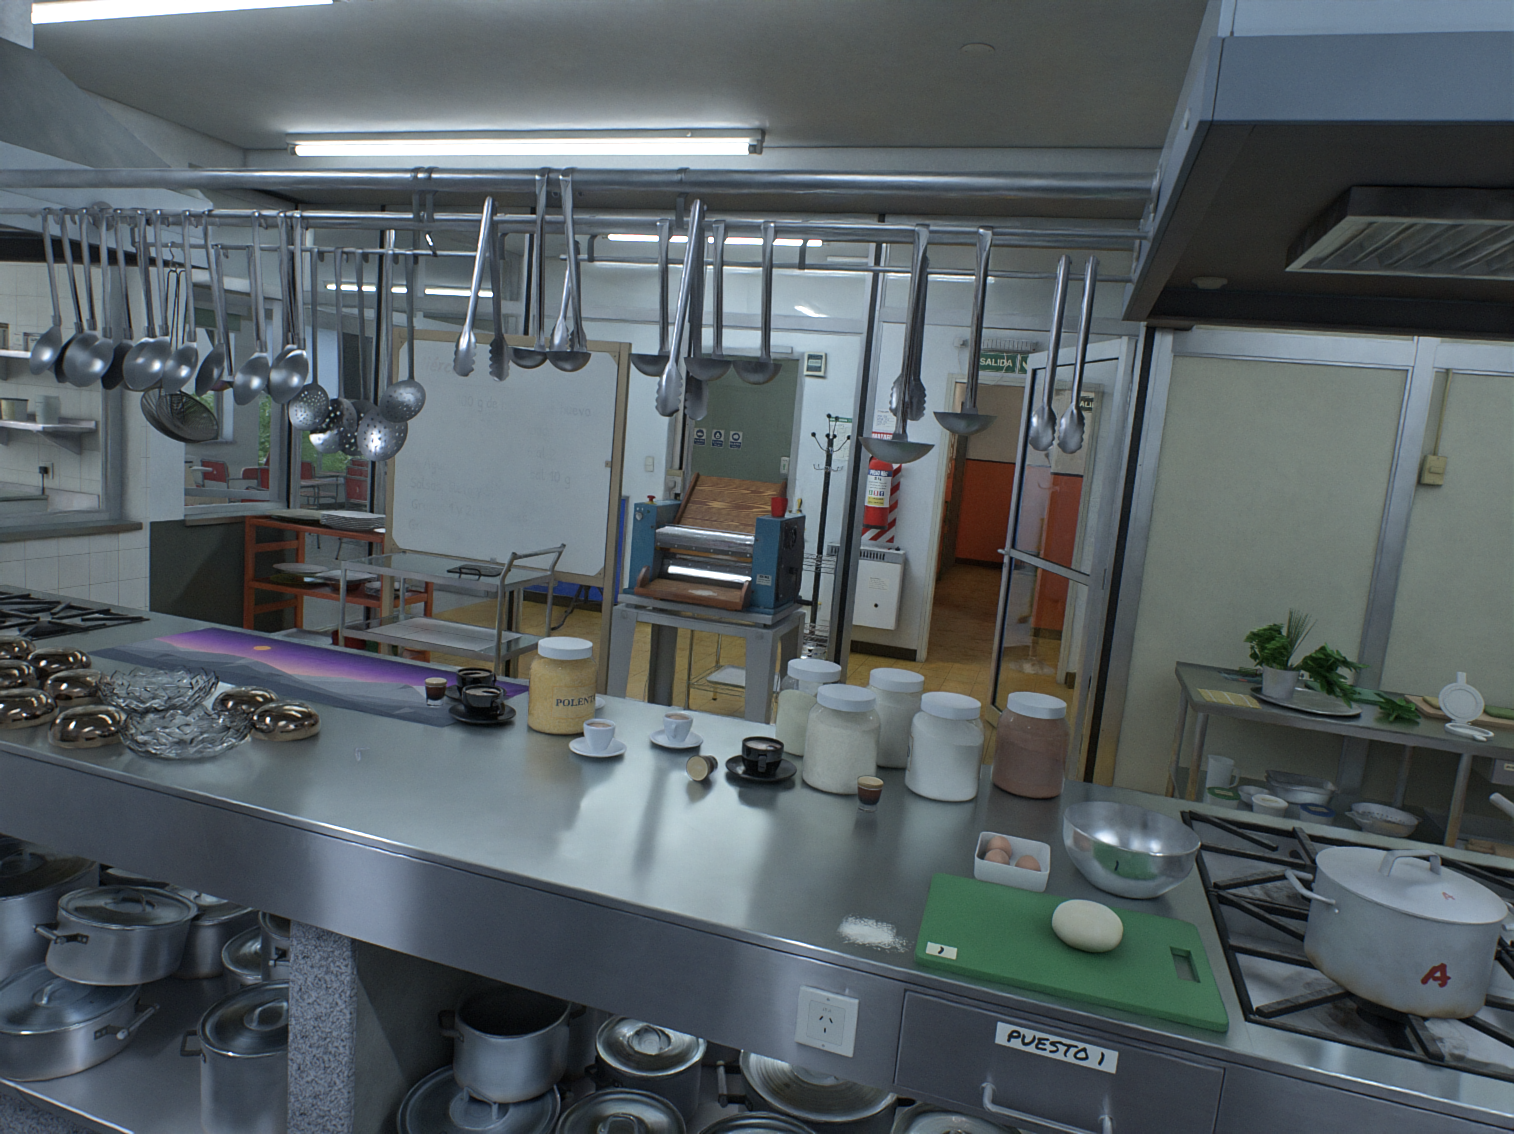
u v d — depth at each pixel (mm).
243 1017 1869
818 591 6998
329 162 4921
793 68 3286
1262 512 4250
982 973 1288
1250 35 884
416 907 1540
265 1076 1785
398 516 4921
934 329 6914
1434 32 828
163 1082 1956
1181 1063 1199
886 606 7053
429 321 6883
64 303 4841
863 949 1340
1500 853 3539
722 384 11104
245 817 1630
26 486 5027
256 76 3854
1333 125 869
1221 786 4151
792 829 1726
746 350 7345
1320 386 4131
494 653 4236
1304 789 3985
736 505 4747
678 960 1405
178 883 1694
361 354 2243
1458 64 825
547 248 7395
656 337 7564
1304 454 4176
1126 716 4512
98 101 4293
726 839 1660
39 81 2385
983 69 3145
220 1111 1788
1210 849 1786
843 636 4868
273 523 5241
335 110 4235
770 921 1395
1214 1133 1200
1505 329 1973
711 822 1725
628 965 1431
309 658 2540
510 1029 2006
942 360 6919
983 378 6838
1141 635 4456
